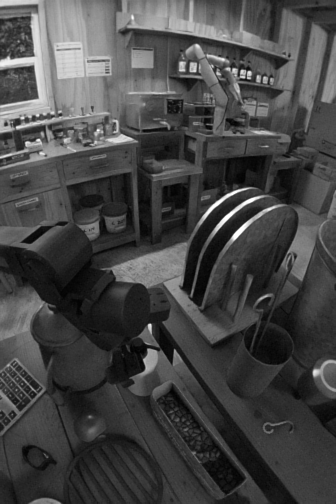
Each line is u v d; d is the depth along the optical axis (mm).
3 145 1577
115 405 478
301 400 510
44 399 472
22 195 1386
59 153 1378
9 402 447
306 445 429
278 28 2027
